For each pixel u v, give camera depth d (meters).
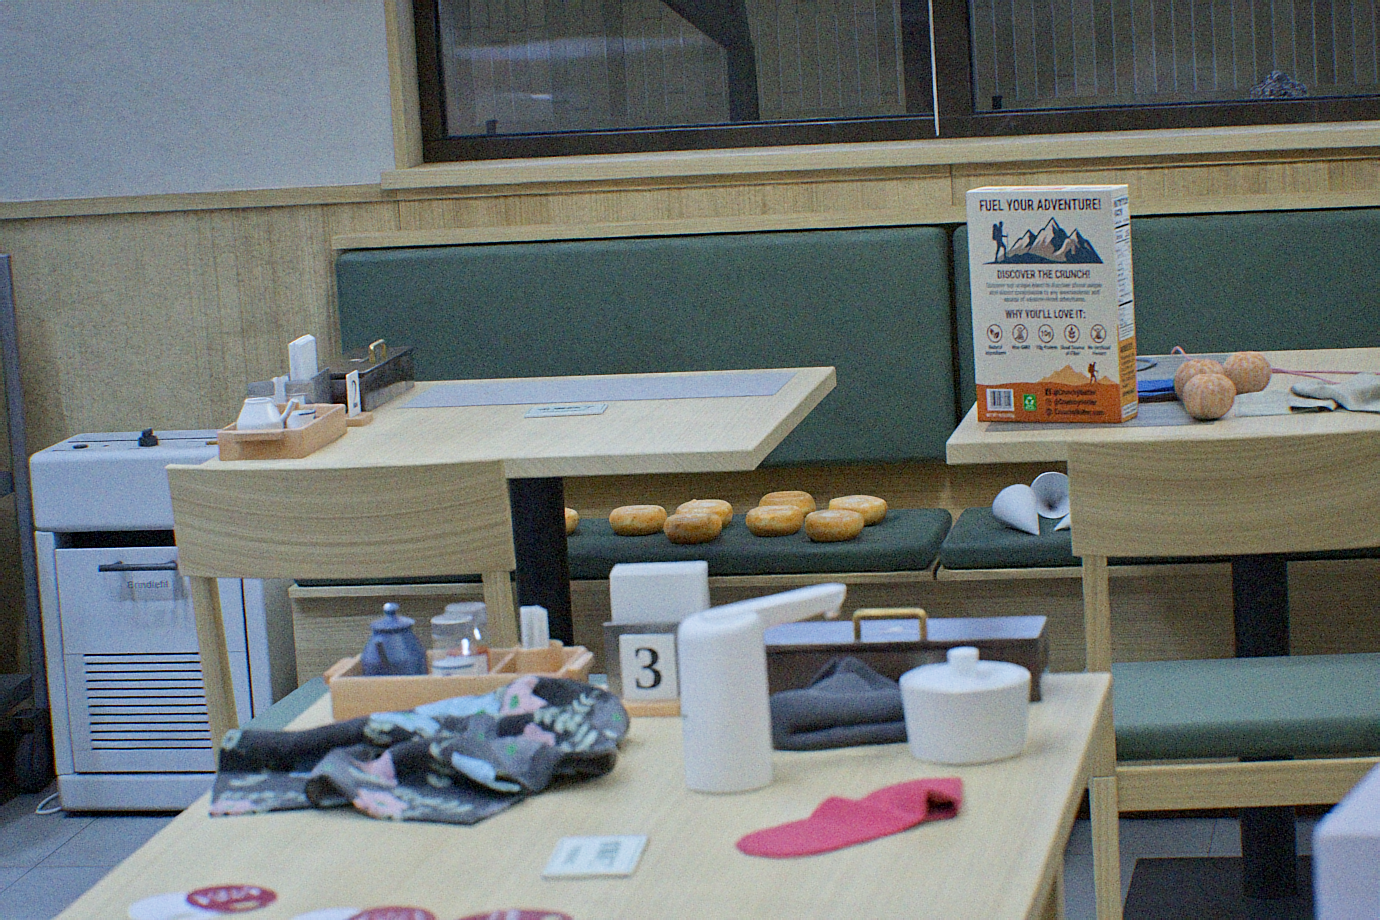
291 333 6.549
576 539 6.161
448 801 3.336
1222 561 5.889
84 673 6.386
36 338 6.628
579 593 6.078
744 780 3.322
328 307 6.530
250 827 3.306
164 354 6.593
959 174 6.304
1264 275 6.168
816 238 6.286
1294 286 6.163
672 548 6.034
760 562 5.998
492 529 4.711
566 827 3.243
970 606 5.975
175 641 6.344
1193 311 6.197
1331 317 6.161
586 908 2.994
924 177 6.322
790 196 6.365
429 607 6.124
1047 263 5.181
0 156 6.587
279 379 5.477
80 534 6.439
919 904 2.948
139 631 6.354
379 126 6.465
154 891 3.116
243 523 4.761
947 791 3.223
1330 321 6.162
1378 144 6.158
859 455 6.329
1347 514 4.532
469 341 6.410
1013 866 3.038
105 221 6.573
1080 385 5.190
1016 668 3.429
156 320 6.586
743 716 3.315
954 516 6.385
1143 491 4.551
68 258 6.595
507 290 6.385
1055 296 5.184
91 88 6.540
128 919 3.037
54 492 6.344
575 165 6.387
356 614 6.147
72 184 6.573
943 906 2.938
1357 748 4.681
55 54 6.541
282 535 4.748
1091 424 5.182
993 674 3.402
